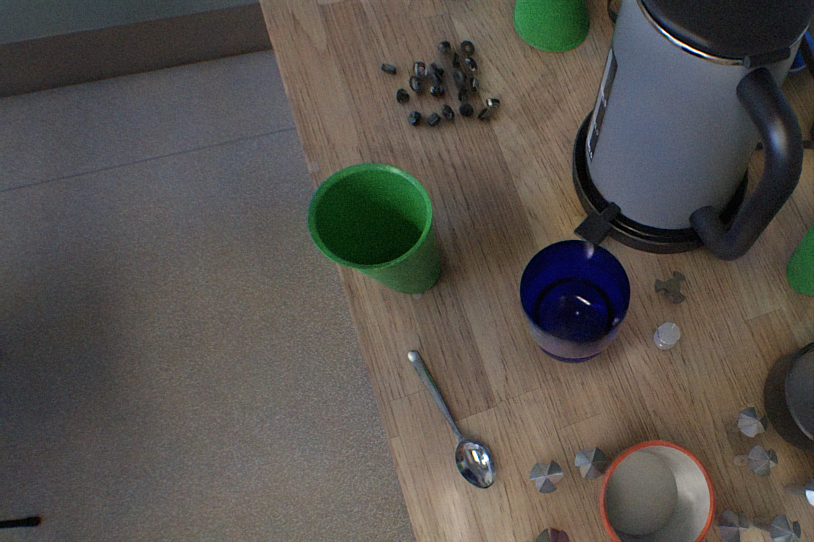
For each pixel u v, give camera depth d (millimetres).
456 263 456
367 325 431
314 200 345
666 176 389
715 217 428
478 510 406
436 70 489
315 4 503
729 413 455
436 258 414
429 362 430
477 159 485
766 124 295
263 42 1455
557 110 511
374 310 435
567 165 496
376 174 363
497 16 529
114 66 1367
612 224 462
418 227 419
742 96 306
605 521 326
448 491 406
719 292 485
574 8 496
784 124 291
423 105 491
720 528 379
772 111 292
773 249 505
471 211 470
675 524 393
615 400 444
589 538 412
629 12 308
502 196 478
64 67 1324
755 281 493
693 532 346
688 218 443
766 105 294
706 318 476
